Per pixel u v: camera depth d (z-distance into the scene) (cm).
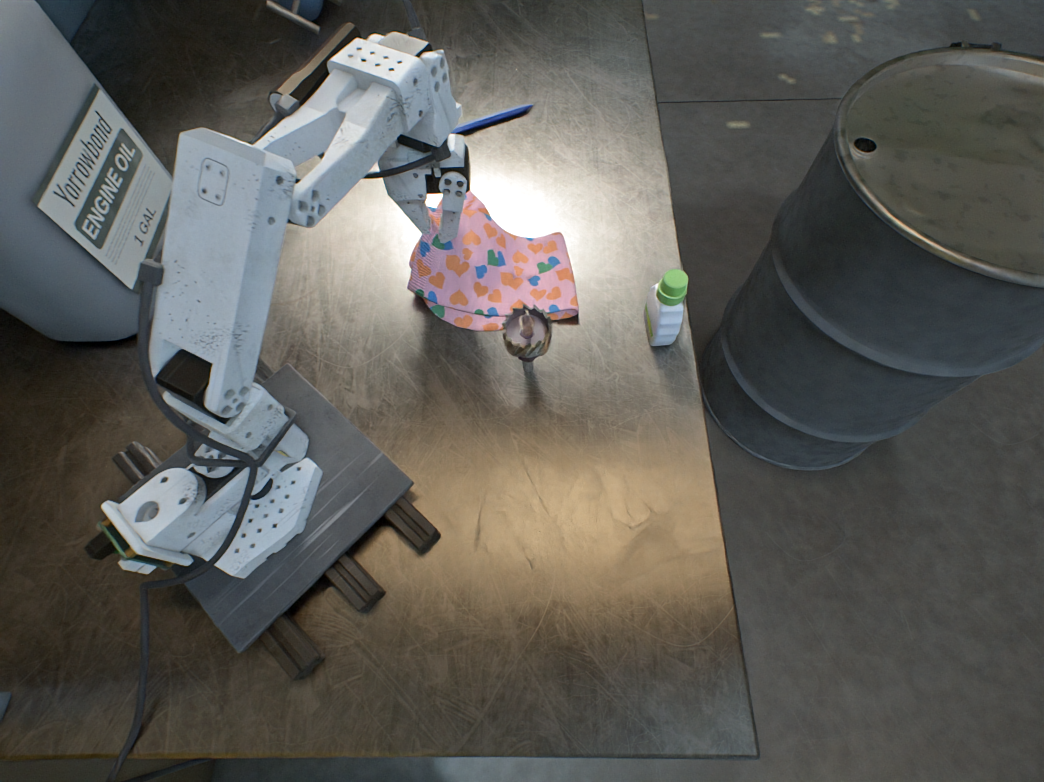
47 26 40.3
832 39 206.7
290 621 38.0
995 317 74.2
